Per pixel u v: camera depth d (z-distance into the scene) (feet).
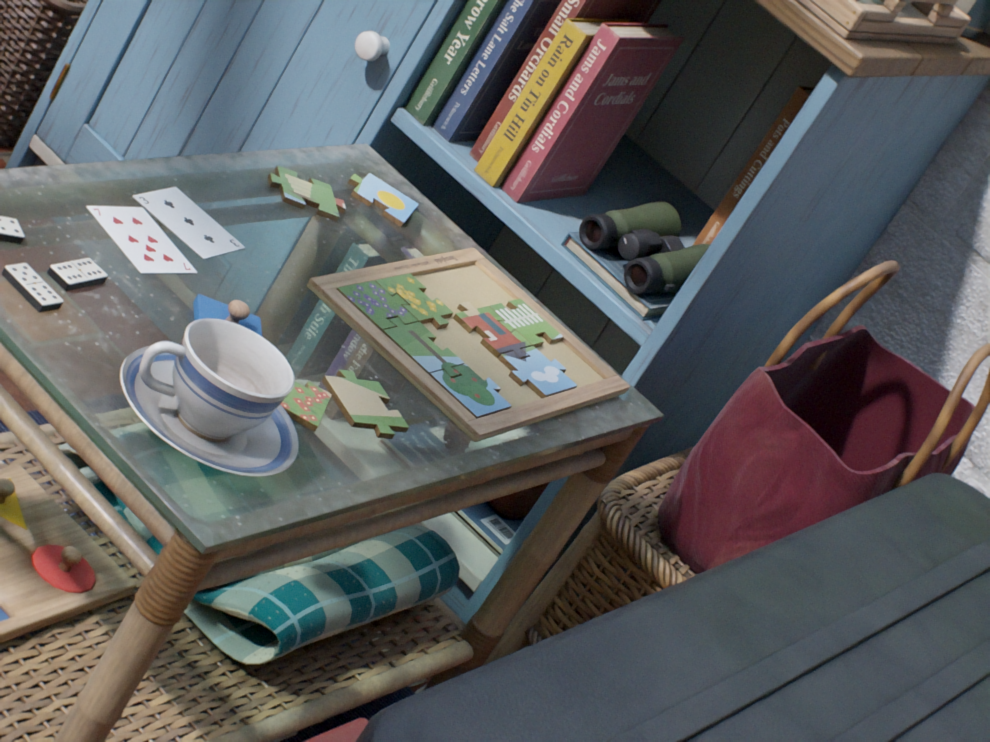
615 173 8.508
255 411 5.284
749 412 6.984
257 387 5.482
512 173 7.770
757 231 7.340
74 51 8.714
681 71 8.761
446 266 6.842
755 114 8.604
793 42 8.494
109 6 8.588
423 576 6.961
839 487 6.867
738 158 8.666
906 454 7.080
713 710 1.892
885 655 2.146
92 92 8.684
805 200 7.483
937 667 2.181
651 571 7.169
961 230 8.235
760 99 8.585
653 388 7.653
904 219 8.362
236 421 5.289
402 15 7.839
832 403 7.963
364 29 7.963
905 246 8.372
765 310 7.979
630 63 7.675
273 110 8.229
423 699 1.704
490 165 7.769
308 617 6.476
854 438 7.956
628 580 7.245
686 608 2.021
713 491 7.091
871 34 7.026
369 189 7.025
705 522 7.130
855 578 2.247
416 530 7.125
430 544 7.075
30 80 9.049
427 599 7.043
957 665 2.195
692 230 8.442
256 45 8.240
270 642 6.567
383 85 7.916
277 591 6.492
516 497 8.159
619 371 9.067
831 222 7.851
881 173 7.893
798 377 7.676
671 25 8.761
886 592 2.258
